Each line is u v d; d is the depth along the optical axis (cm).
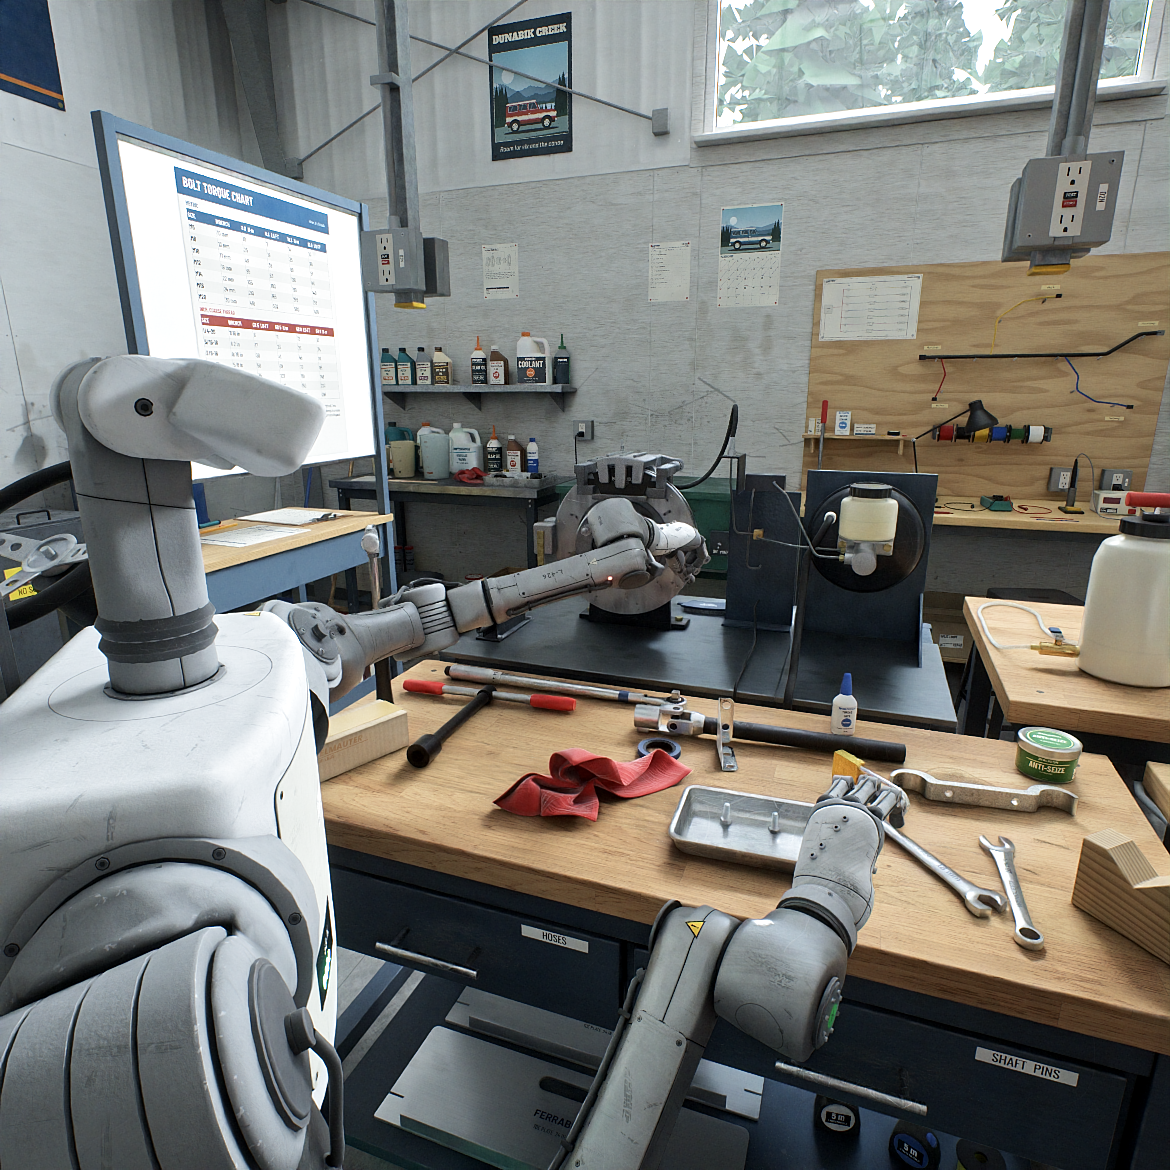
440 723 123.2
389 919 101.4
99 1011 26.5
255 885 35.5
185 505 44.6
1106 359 318.5
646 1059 54.6
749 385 374.2
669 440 395.4
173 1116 24.5
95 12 354.8
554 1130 124.0
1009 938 75.0
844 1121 122.7
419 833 92.9
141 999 26.6
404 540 464.4
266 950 32.9
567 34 362.9
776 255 354.9
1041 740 105.7
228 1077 25.7
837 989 54.2
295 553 219.2
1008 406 335.5
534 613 182.8
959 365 338.2
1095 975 70.3
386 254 136.2
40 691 45.5
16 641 288.6
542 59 369.8
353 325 235.6
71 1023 26.3
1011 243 104.8
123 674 44.2
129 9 370.8
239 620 59.3
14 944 32.5
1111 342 316.4
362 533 248.0
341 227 226.4
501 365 403.5
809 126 329.3
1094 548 339.1
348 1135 124.1
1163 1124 70.9
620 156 369.0
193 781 35.3
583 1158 52.4
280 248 204.2
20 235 333.0
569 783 98.8
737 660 151.1
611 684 145.2
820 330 354.8
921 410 348.2
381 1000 169.6
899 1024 78.3
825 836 65.7
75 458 41.2
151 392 40.8
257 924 33.0
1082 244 95.7
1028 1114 75.8
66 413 41.5
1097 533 286.4
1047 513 304.9
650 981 57.8
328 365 226.4
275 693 45.2
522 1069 135.1
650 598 163.6
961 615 360.7
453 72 387.5
